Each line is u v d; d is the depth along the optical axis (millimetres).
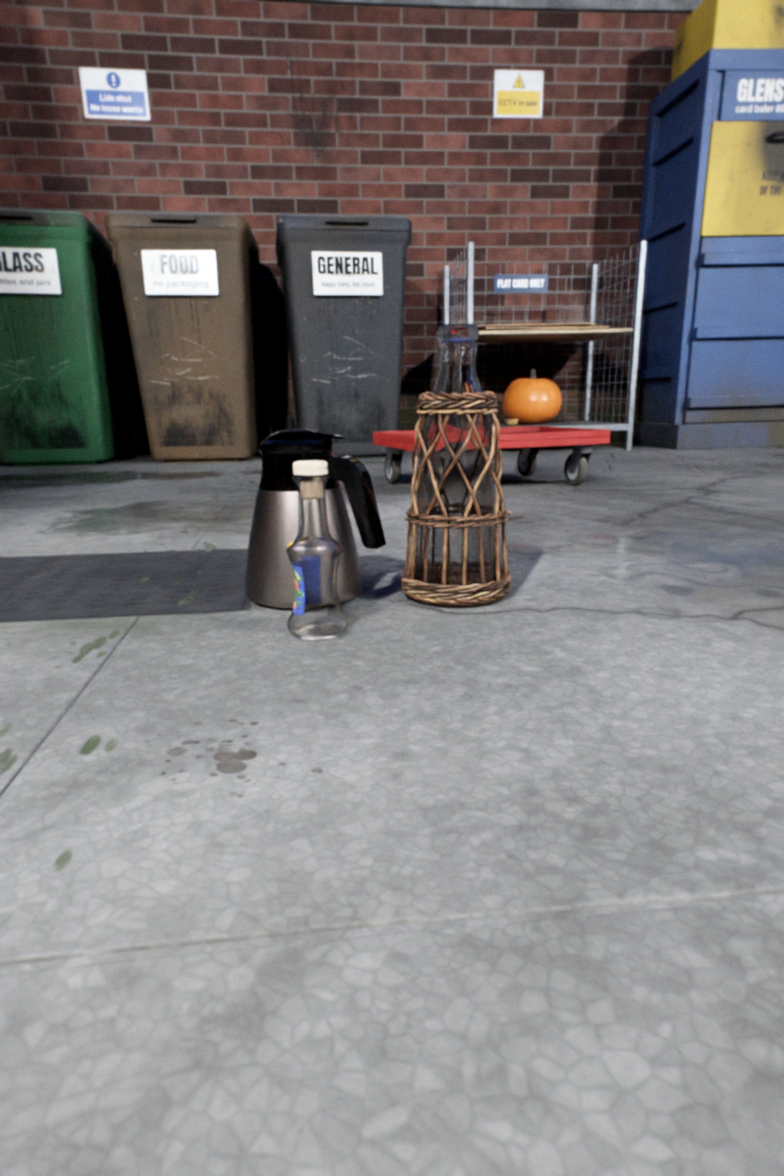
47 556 1376
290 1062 318
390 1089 305
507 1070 312
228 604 1027
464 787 535
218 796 529
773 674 740
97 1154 283
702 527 1554
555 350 4206
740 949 378
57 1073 317
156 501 2133
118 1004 351
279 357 4051
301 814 504
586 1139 284
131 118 3696
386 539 1492
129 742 617
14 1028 340
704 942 383
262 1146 284
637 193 4044
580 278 4122
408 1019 338
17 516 1883
